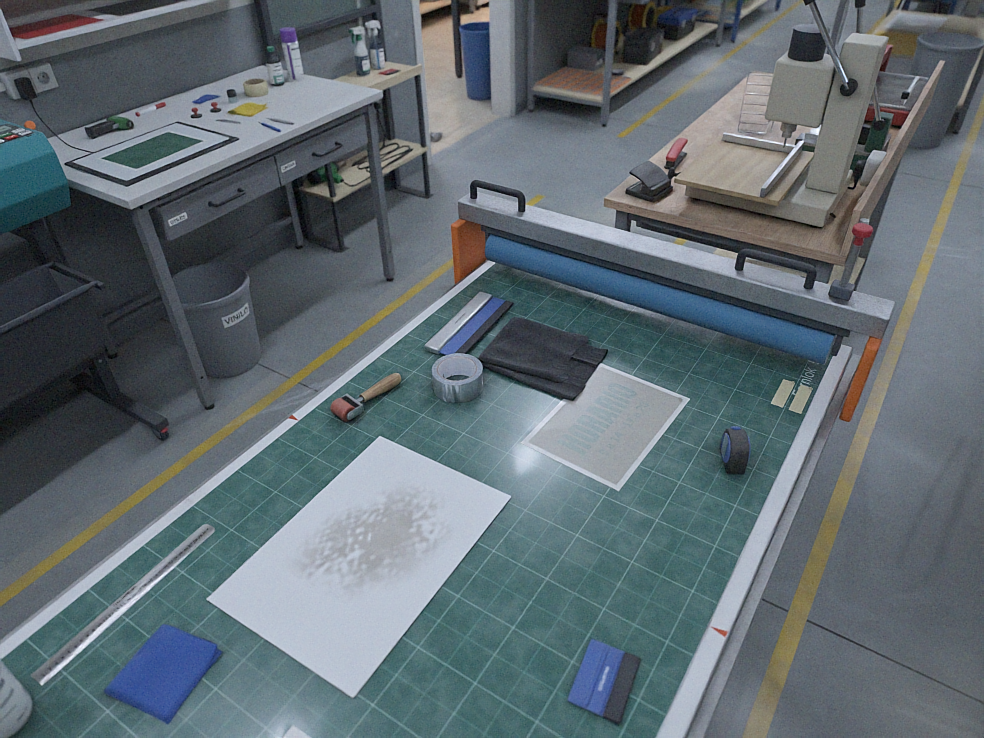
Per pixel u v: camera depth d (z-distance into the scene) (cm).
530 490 127.3
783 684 188.9
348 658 103.0
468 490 127.3
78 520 237.9
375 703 98.1
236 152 248.1
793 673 191.3
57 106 263.4
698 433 137.6
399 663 102.5
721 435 137.1
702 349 158.2
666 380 150.2
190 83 304.4
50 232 270.7
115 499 244.7
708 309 155.7
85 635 107.1
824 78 186.0
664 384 149.2
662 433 137.8
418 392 149.0
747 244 204.8
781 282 145.6
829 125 192.2
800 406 142.9
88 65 267.8
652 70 604.6
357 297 340.2
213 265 293.2
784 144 205.7
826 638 198.9
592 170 448.1
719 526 120.2
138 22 278.0
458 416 143.0
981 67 453.2
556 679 100.1
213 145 251.5
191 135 259.4
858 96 184.9
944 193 411.3
